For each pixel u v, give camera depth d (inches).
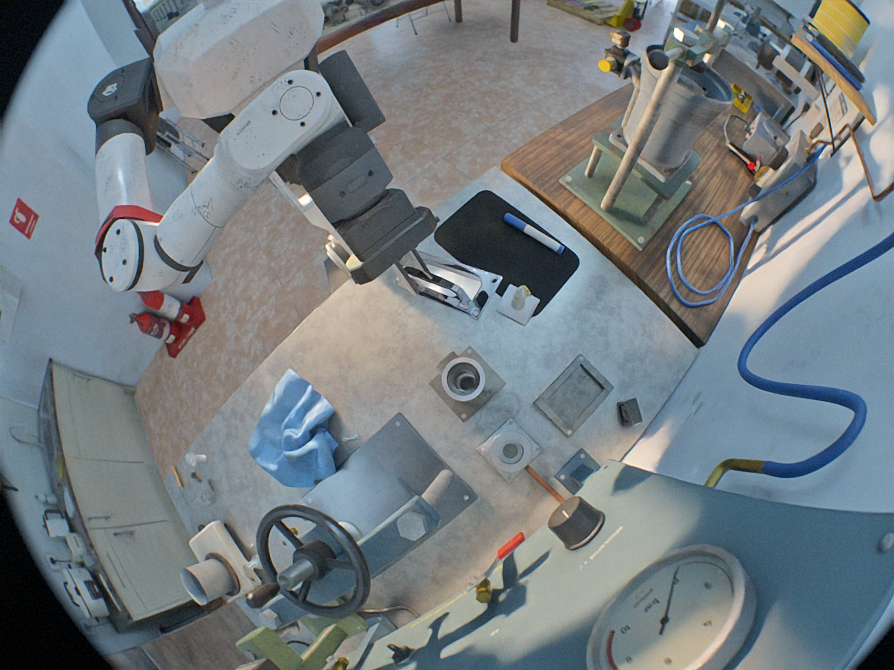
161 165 57.45
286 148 8.78
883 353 4.51
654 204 22.59
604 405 20.90
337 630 13.54
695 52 10.04
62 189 14.85
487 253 24.57
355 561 8.11
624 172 20.71
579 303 23.34
